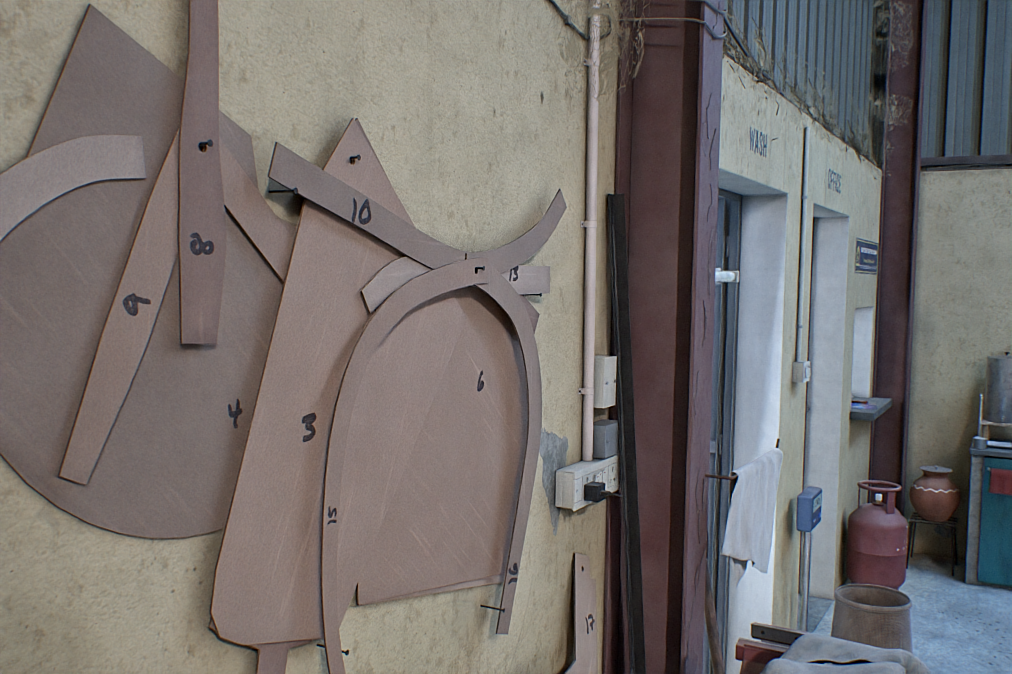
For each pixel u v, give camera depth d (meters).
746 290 3.959
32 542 0.989
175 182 1.110
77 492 1.026
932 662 4.429
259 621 1.255
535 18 1.898
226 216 1.195
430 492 1.626
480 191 1.744
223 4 1.182
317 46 1.337
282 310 1.265
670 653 2.349
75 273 1.011
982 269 5.947
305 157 1.326
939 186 6.042
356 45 1.412
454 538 1.702
